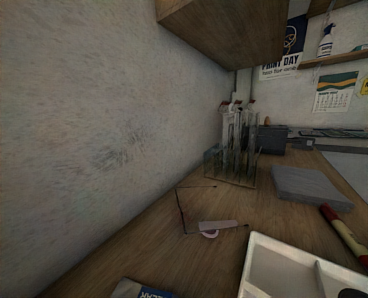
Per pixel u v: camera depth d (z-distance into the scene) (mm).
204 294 159
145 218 280
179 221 267
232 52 452
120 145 242
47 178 166
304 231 229
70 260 197
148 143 297
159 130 321
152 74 284
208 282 170
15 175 145
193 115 446
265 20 292
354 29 882
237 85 875
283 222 249
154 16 272
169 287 168
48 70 157
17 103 141
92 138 203
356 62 914
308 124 1139
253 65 612
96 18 190
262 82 1237
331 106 1033
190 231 243
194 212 287
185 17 267
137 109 263
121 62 227
